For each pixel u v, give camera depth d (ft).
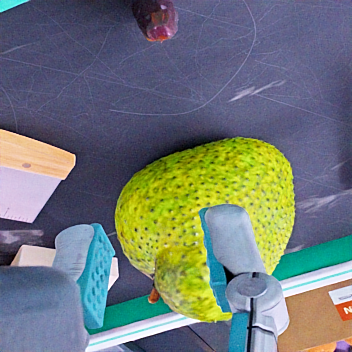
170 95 1.372
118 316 2.033
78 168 1.512
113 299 2.002
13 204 1.567
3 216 1.606
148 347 3.995
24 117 1.366
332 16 1.266
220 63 1.321
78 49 1.247
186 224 1.224
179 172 1.293
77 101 1.351
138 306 2.035
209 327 3.893
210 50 1.292
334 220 1.822
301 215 1.782
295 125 1.495
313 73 1.377
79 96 1.341
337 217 1.812
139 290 1.980
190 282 1.193
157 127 1.441
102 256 0.536
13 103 1.332
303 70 1.366
